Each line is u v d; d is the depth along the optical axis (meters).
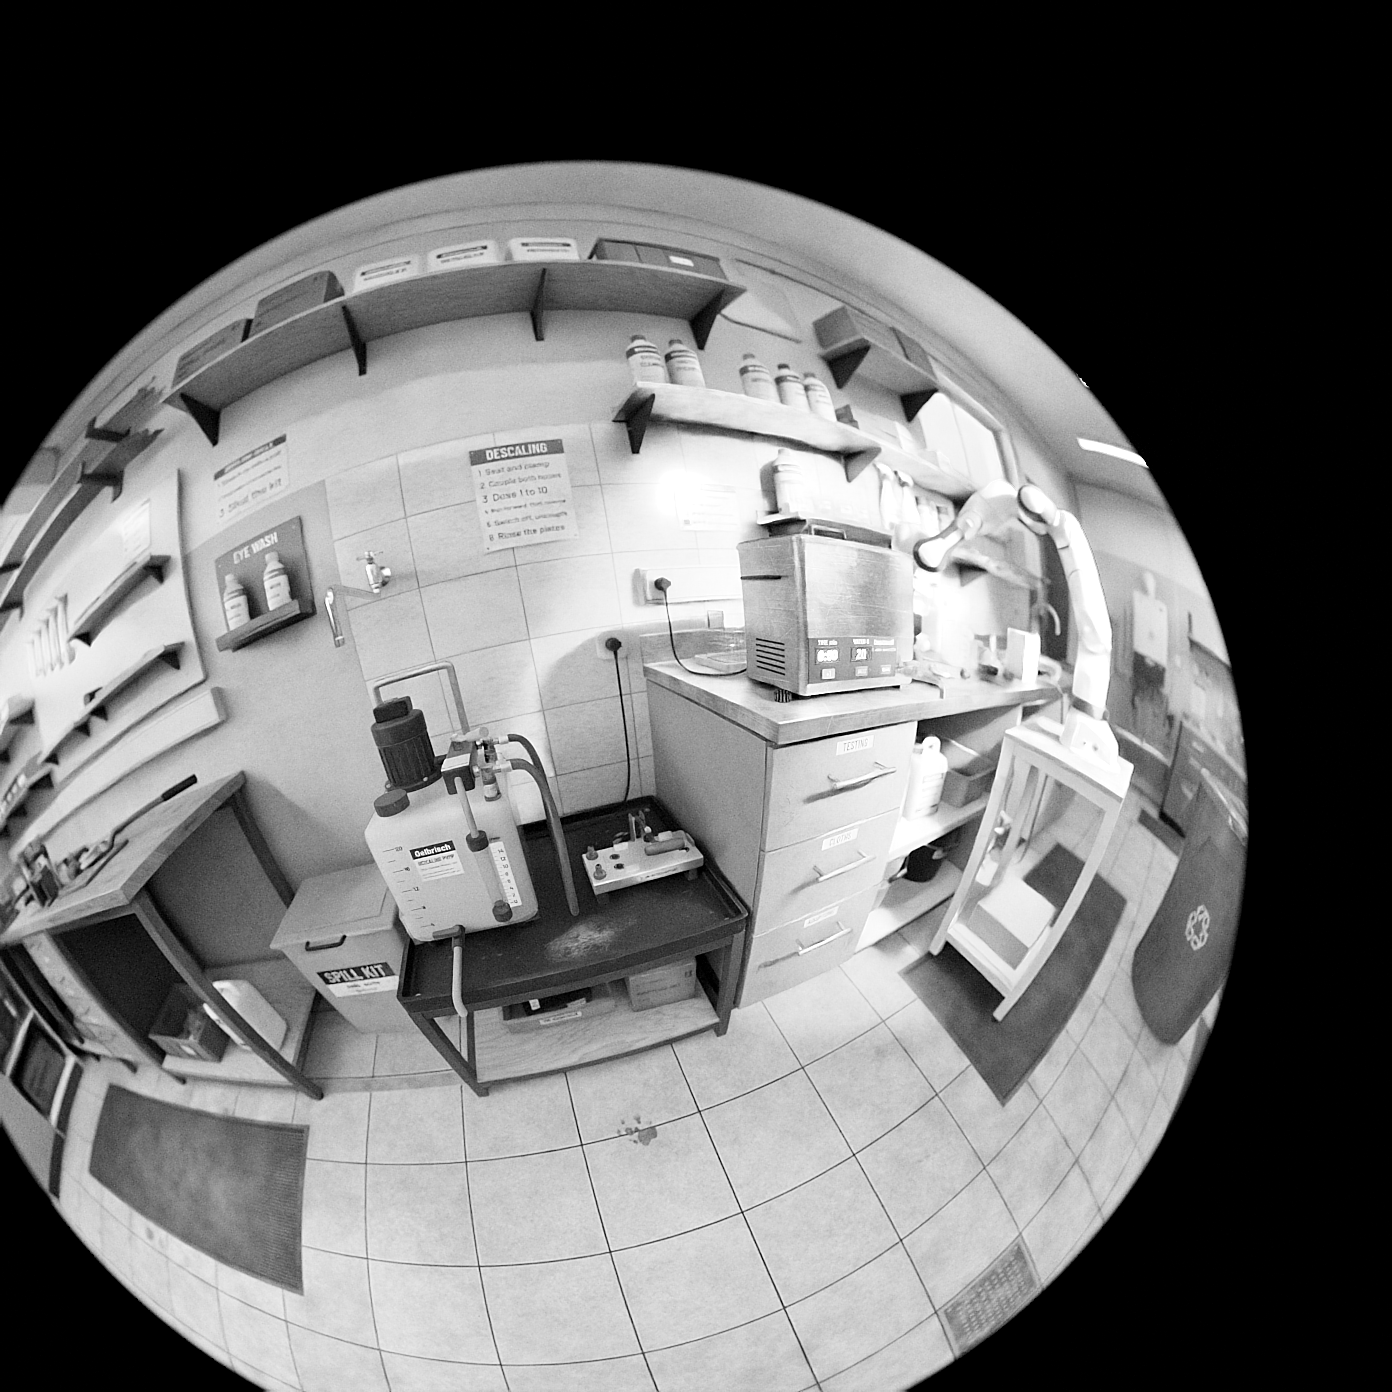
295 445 0.573
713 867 0.950
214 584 0.692
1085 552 0.248
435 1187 0.683
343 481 0.677
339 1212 0.569
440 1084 0.964
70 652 0.499
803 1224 0.485
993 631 1.269
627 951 0.738
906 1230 0.351
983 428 0.724
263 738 0.942
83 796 0.728
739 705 0.653
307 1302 0.269
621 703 1.089
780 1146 0.681
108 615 0.539
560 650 1.030
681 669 0.963
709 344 0.602
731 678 0.827
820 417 0.598
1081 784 0.428
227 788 0.869
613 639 1.003
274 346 0.262
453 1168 0.735
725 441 0.796
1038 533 0.386
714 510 0.900
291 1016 1.024
